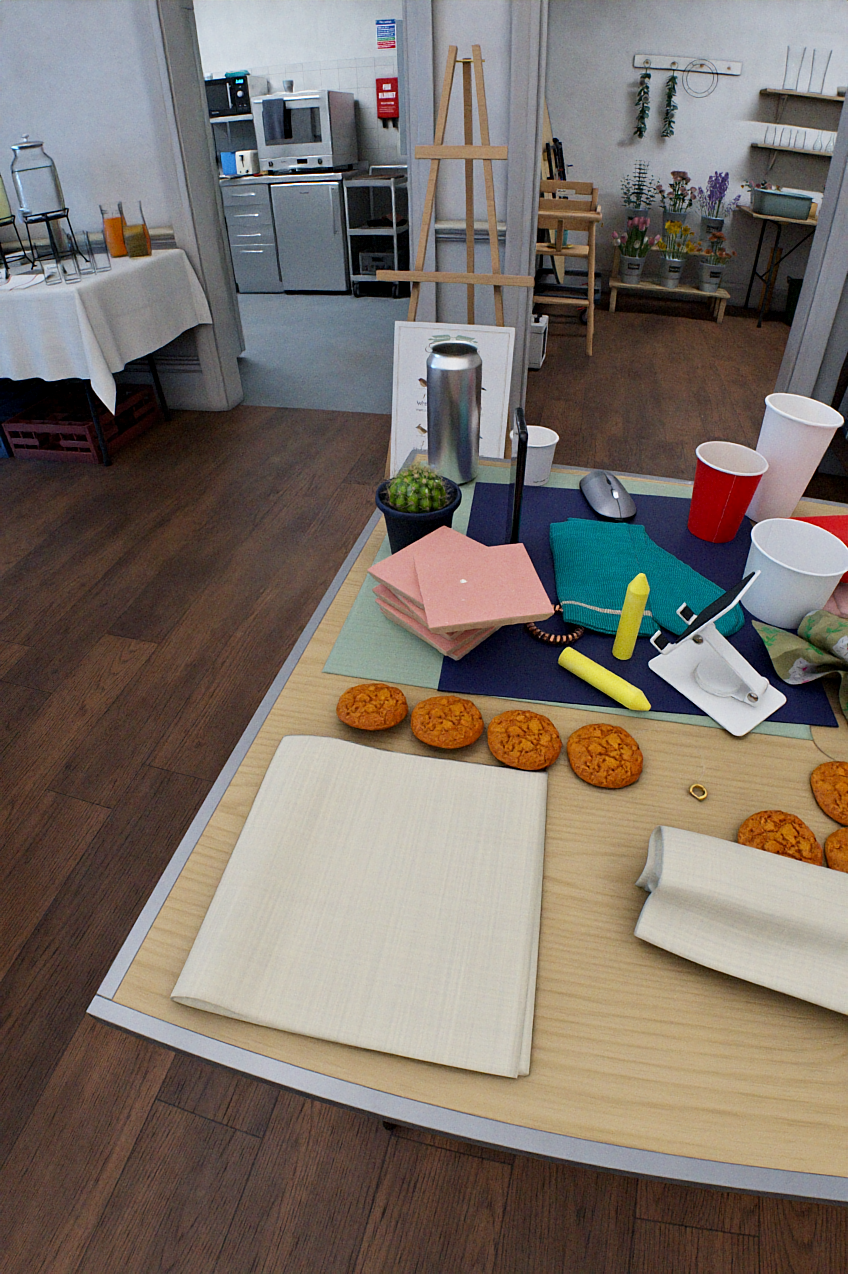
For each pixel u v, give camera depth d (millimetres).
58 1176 803
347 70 4283
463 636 547
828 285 2020
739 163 4048
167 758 1430
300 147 4221
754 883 336
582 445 2637
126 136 2289
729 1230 733
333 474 2472
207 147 2895
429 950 365
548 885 399
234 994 338
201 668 1656
